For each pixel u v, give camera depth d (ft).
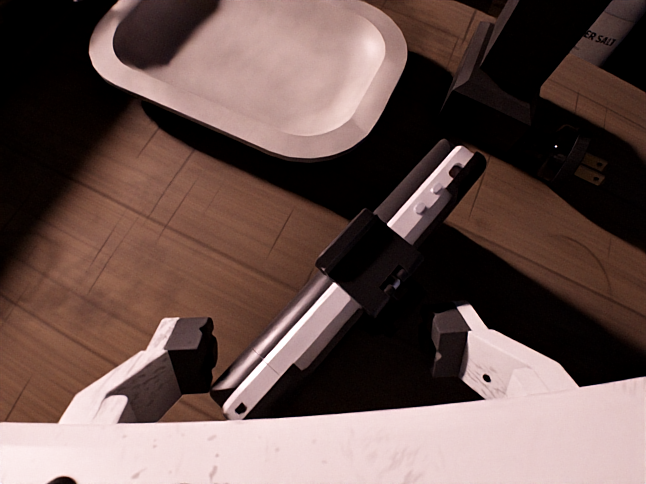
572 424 0.200
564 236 0.620
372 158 0.638
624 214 0.646
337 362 0.526
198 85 0.641
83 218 0.565
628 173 0.678
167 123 0.631
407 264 0.350
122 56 0.608
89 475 0.179
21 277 0.527
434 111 0.682
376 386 0.520
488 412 0.214
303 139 0.564
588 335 0.566
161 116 0.634
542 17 0.439
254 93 0.648
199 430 0.209
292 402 0.505
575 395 0.222
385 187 0.622
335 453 0.193
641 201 0.660
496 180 0.645
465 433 0.201
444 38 0.748
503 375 0.305
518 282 0.586
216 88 0.646
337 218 0.597
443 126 0.673
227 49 0.677
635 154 0.696
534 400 0.221
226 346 0.522
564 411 0.209
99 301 0.526
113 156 0.603
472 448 0.192
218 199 0.592
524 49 0.489
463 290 0.575
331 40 0.692
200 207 0.585
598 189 0.659
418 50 0.730
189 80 0.645
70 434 0.203
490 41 0.555
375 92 0.604
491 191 0.636
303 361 0.323
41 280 0.528
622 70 4.739
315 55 0.687
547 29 0.449
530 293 0.582
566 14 0.421
